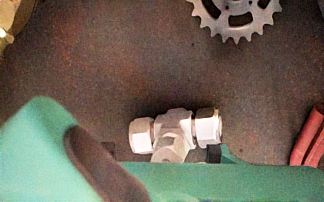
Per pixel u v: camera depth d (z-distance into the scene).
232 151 0.333
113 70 0.313
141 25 0.292
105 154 0.117
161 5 0.283
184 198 0.177
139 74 0.312
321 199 0.206
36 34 0.307
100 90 0.323
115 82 0.318
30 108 0.101
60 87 0.327
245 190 0.213
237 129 0.322
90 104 0.331
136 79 0.314
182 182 0.216
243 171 0.230
